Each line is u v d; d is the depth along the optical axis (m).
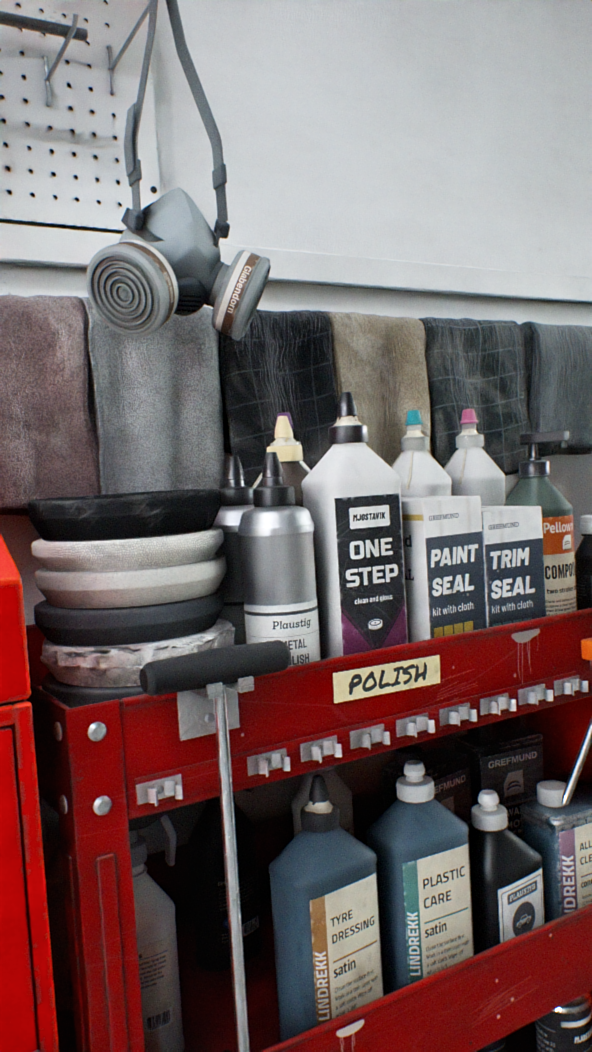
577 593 1.090
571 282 1.411
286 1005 0.760
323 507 0.738
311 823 0.756
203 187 1.100
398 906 0.792
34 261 0.970
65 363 0.924
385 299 1.251
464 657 0.778
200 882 0.936
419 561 0.776
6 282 0.978
